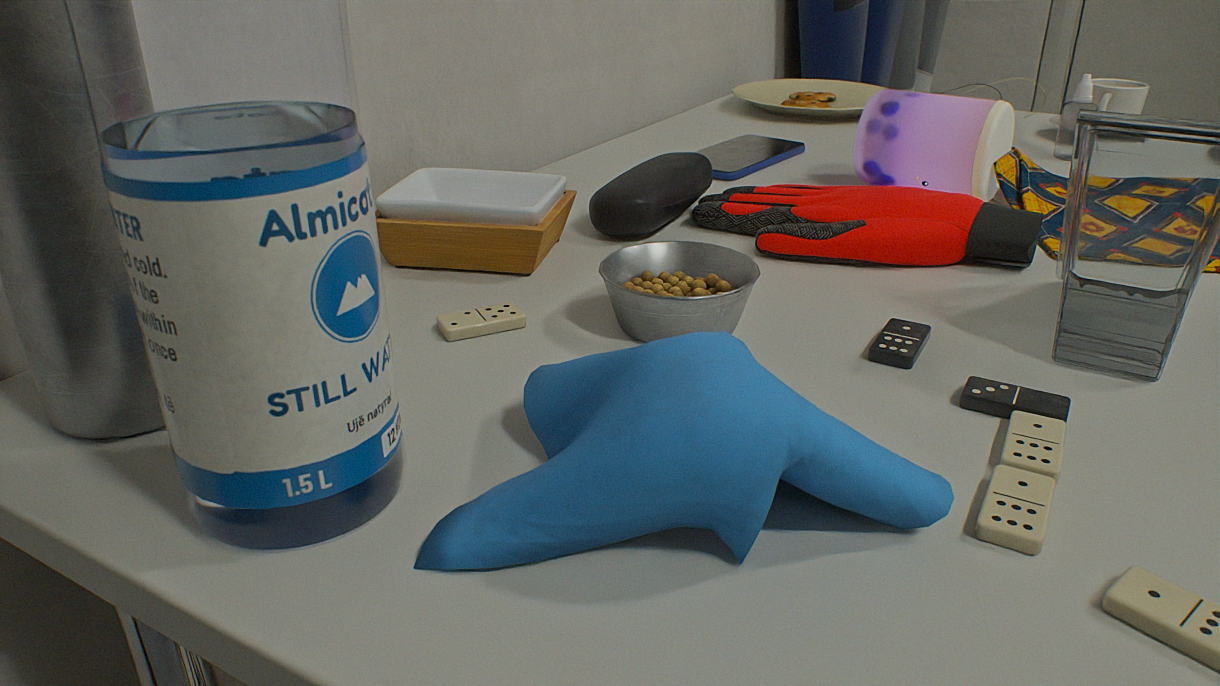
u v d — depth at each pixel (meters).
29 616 0.500
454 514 0.337
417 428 0.411
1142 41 1.759
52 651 0.517
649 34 0.981
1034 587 0.311
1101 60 1.808
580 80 0.880
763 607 0.303
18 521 0.355
